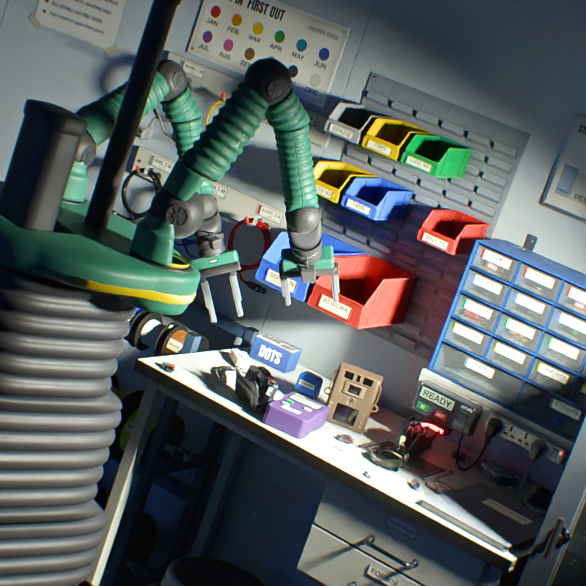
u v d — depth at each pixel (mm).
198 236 3621
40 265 2921
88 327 3088
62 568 3360
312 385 3633
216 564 3868
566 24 3625
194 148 3040
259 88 3003
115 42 4278
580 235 3622
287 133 3076
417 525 3226
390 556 3216
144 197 4244
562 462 3452
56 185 3028
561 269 3562
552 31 3642
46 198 3025
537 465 3693
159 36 3104
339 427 3575
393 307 3769
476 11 3737
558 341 3471
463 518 3206
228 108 3022
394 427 3724
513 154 3689
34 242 2928
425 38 3807
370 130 3709
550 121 3651
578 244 3626
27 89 4438
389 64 3858
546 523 3091
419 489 3342
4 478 3125
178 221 3034
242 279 4007
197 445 4180
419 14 3813
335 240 3933
